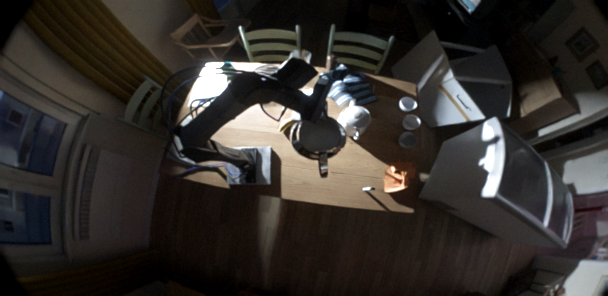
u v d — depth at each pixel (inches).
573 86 22.37
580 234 43.63
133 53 32.55
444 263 52.50
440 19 94.13
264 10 91.45
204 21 51.76
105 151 34.20
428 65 47.50
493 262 50.40
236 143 34.89
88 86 25.64
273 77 15.15
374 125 35.96
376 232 57.09
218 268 52.74
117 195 38.99
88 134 29.54
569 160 43.73
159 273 50.10
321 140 27.08
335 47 43.26
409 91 38.49
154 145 57.81
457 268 51.36
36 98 11.19
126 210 44.96
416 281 50.96
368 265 53.71
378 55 42.46
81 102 24.99
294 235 56.99
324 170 21.31
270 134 35.39
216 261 53.53
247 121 36.19
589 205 47.13
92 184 29.98
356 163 33.83
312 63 76.29
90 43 17.48
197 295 34.79
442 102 50.97
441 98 49.92
